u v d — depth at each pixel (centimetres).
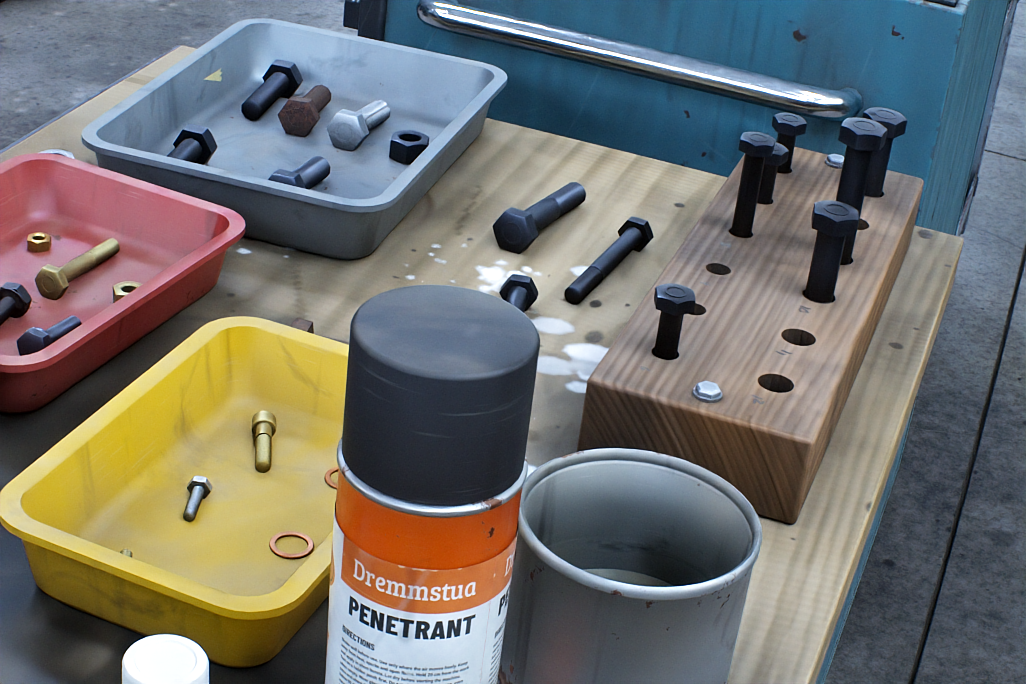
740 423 86.8
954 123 150.3
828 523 88.8
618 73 137.9
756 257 102.7
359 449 60.1
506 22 132.0
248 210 107.2
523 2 138.1
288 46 129.2
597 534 78.3
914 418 272.8
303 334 90.3
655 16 134.9
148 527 81.6
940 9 127.2
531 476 74.3
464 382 57.6
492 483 60.2
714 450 87.9
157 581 71.6
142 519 82.1
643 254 113.0
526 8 138.3
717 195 109.8
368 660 63.3
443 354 58.5
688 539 77.6
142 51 369.6
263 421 88.6
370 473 60.0
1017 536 247.1
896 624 226.5
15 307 95.9
